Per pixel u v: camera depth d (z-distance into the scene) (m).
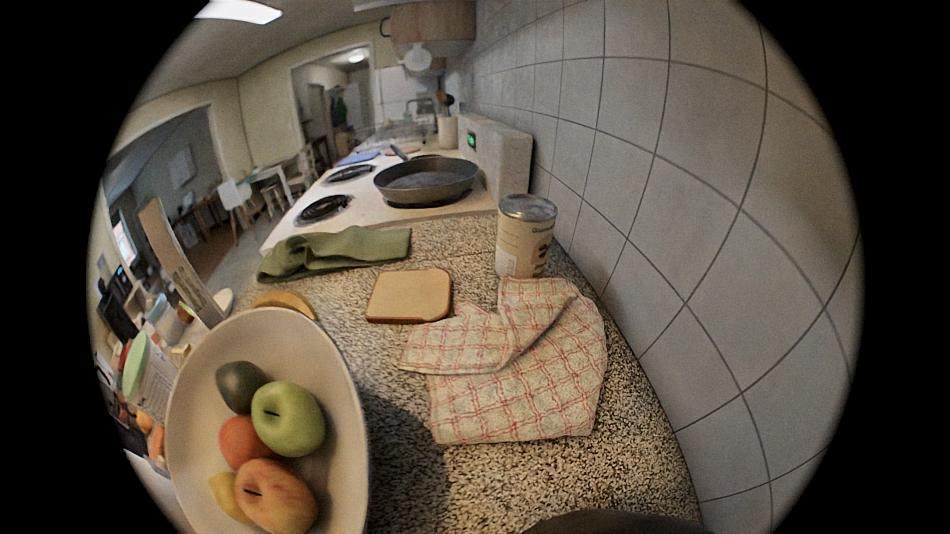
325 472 0.147
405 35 0.545
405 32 0.535
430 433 0.204
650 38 0.102
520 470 0.177
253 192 2.606
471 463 0.183
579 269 0.374
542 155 0.418
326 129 4.306
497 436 0.186
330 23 1.261
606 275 0.306
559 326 0.272
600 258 0.314
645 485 0.143
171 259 0.111
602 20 0.138
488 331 0.259
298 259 0.347
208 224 2.704
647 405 0.209
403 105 2.129
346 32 1.628
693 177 0.141
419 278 0.344
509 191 0.490
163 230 0.092
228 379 0.134
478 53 0.623
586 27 0.169
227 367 0.143
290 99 2.053
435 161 0.660
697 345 0.161
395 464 0.178
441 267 0.380
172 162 1.332
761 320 0.091
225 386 0.129
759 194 0.079
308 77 2.696
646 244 0.223
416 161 0.652
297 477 0.113
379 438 0.196
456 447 0.195
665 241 0.194
